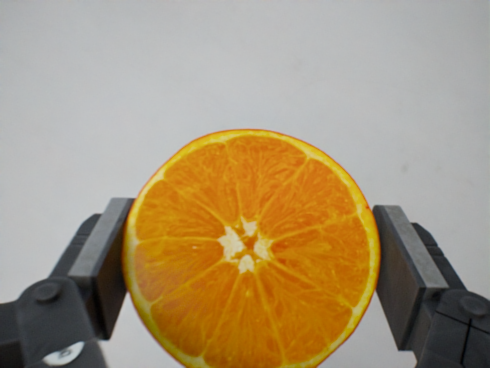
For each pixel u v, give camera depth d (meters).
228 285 0.109
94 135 0.220
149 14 0.232
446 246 0.221
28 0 0.229
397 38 0.238
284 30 0.235
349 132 0.228
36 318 0.079
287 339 0.107
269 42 0.233
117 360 0.203
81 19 0.229
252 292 0.109
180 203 0.114
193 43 0.230
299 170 0.118
